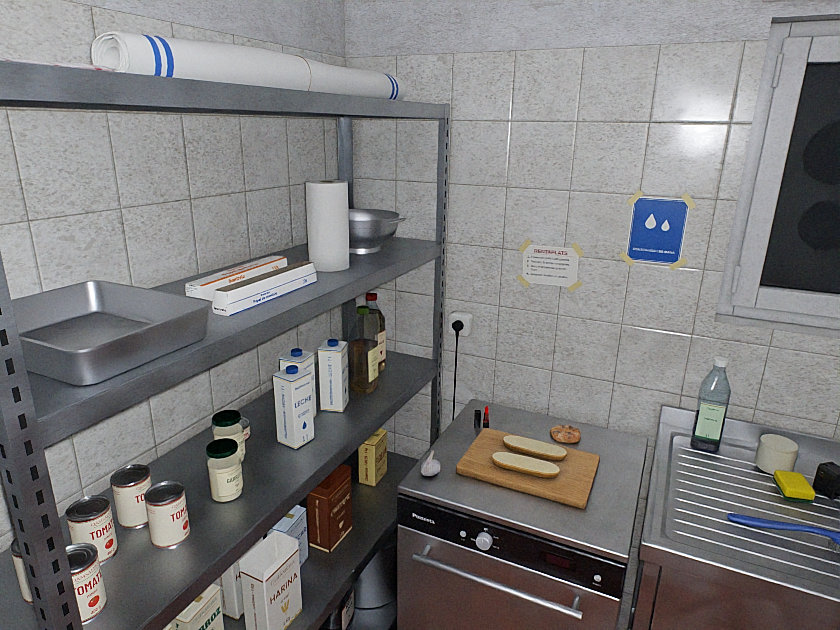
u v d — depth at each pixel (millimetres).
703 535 1305
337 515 1732
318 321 2018
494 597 1498
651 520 1341
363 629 1985
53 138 1094
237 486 1271
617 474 1605
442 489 1527
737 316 1699
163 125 1313
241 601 1493
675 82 1530
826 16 1384
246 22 1505
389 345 2181
